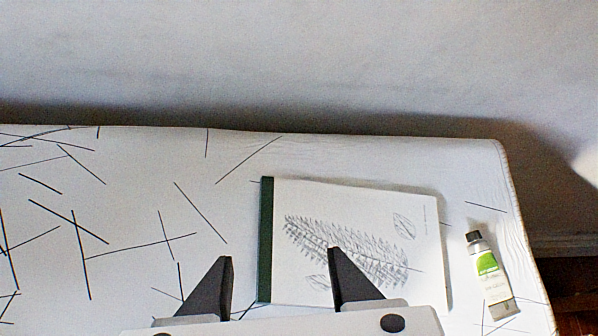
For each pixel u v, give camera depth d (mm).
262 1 608
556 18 691
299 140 737
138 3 590
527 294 733
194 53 675
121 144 670
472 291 714
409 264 695
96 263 610
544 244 1584
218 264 210
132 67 687
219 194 679
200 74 715
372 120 872
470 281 719
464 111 879
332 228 688
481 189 782
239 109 801
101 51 653
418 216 726
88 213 629
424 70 763
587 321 1664
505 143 1001
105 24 613
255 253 661
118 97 741
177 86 733
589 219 1484
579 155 1087
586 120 954
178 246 641
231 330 157
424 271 696
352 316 158
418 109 857
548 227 1510
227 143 707
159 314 605
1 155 629
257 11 621
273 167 712
